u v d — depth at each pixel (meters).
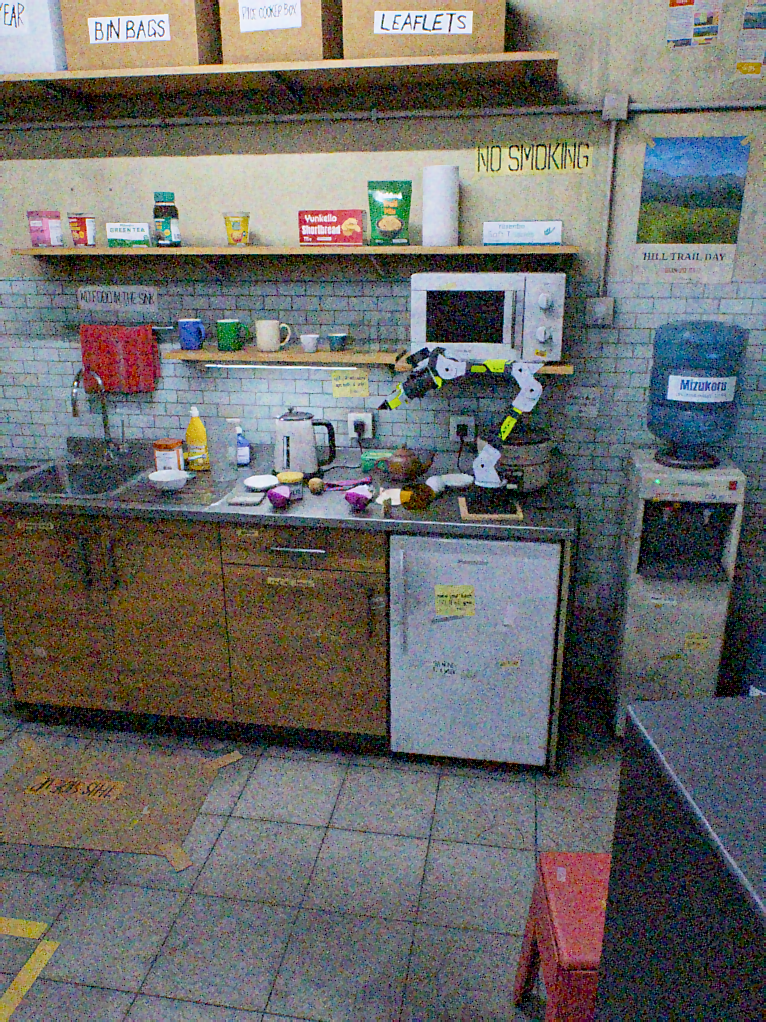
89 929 1.995
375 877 2.153
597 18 2.339
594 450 2.750
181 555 2.511
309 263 2.704
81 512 2.486
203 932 1.985
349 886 2.123
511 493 2.553
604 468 2.765
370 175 2.582
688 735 0.348
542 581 2.330
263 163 2.624
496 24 2.140
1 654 2.841
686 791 0.314
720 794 0.311
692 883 0.309
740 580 2.814
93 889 2.118
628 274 2.551
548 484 2.656
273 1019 1.762
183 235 2.743
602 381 2.671
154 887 2.123
